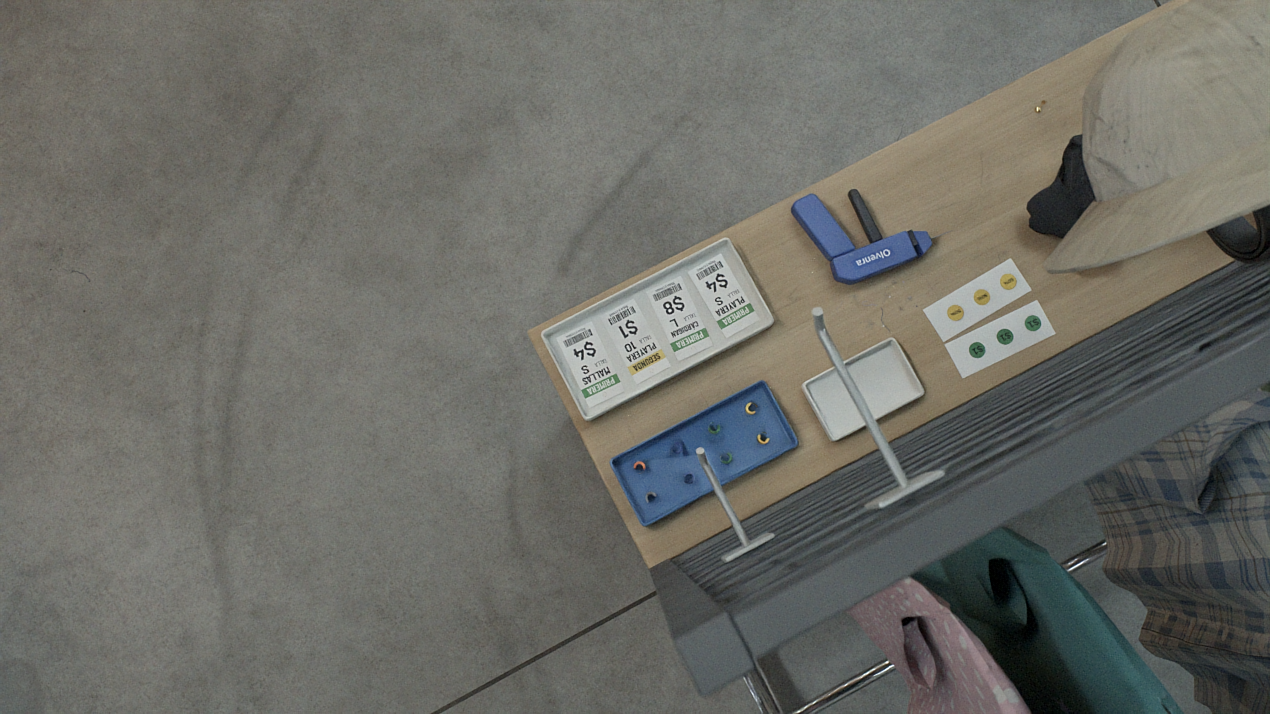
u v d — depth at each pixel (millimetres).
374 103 2328
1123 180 719
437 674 2164
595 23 2360
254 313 2261
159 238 2280
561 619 2182
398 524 2204
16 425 2222
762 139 2329
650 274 1365
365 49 2345
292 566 2190
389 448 2226
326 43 2345
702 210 2305
